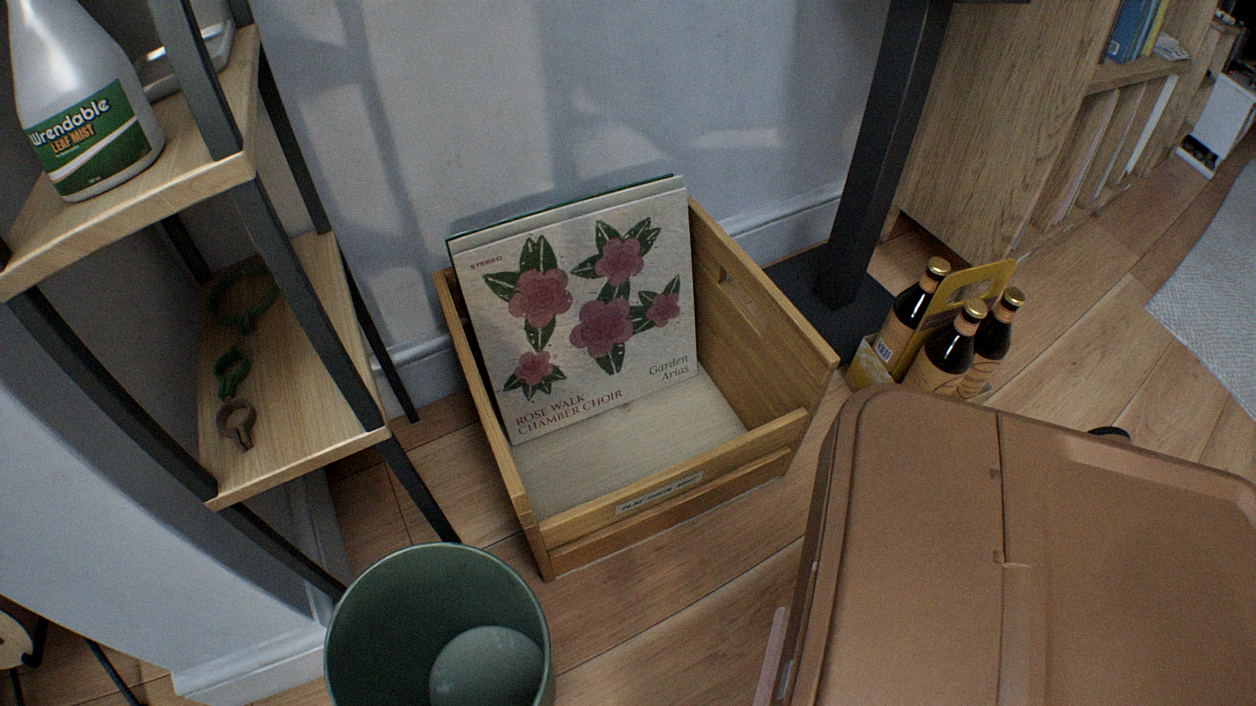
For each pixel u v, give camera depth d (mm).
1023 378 882
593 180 769
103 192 224
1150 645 206
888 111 686
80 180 209
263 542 436
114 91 198
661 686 609
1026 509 271
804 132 903
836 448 318
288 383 443
